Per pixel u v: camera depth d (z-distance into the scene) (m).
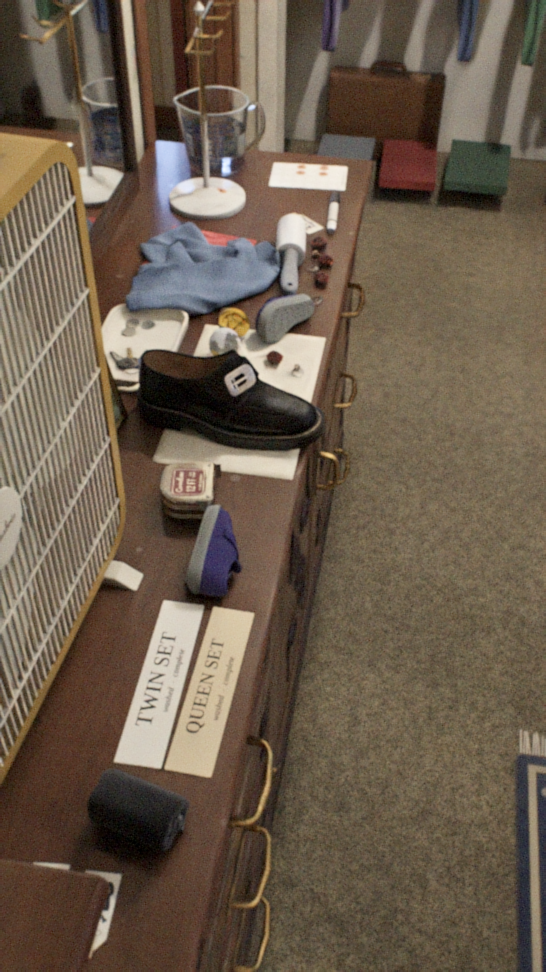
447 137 3.819
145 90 2.023
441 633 2.149
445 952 1.665
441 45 3.591
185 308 1.594
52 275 0.898
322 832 1.814
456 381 2.802
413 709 2.008
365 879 1.752
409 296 3.117
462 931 1.691
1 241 0.794
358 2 3.539
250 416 1.360
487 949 1.670
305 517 1.699
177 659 1.118
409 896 1.732
